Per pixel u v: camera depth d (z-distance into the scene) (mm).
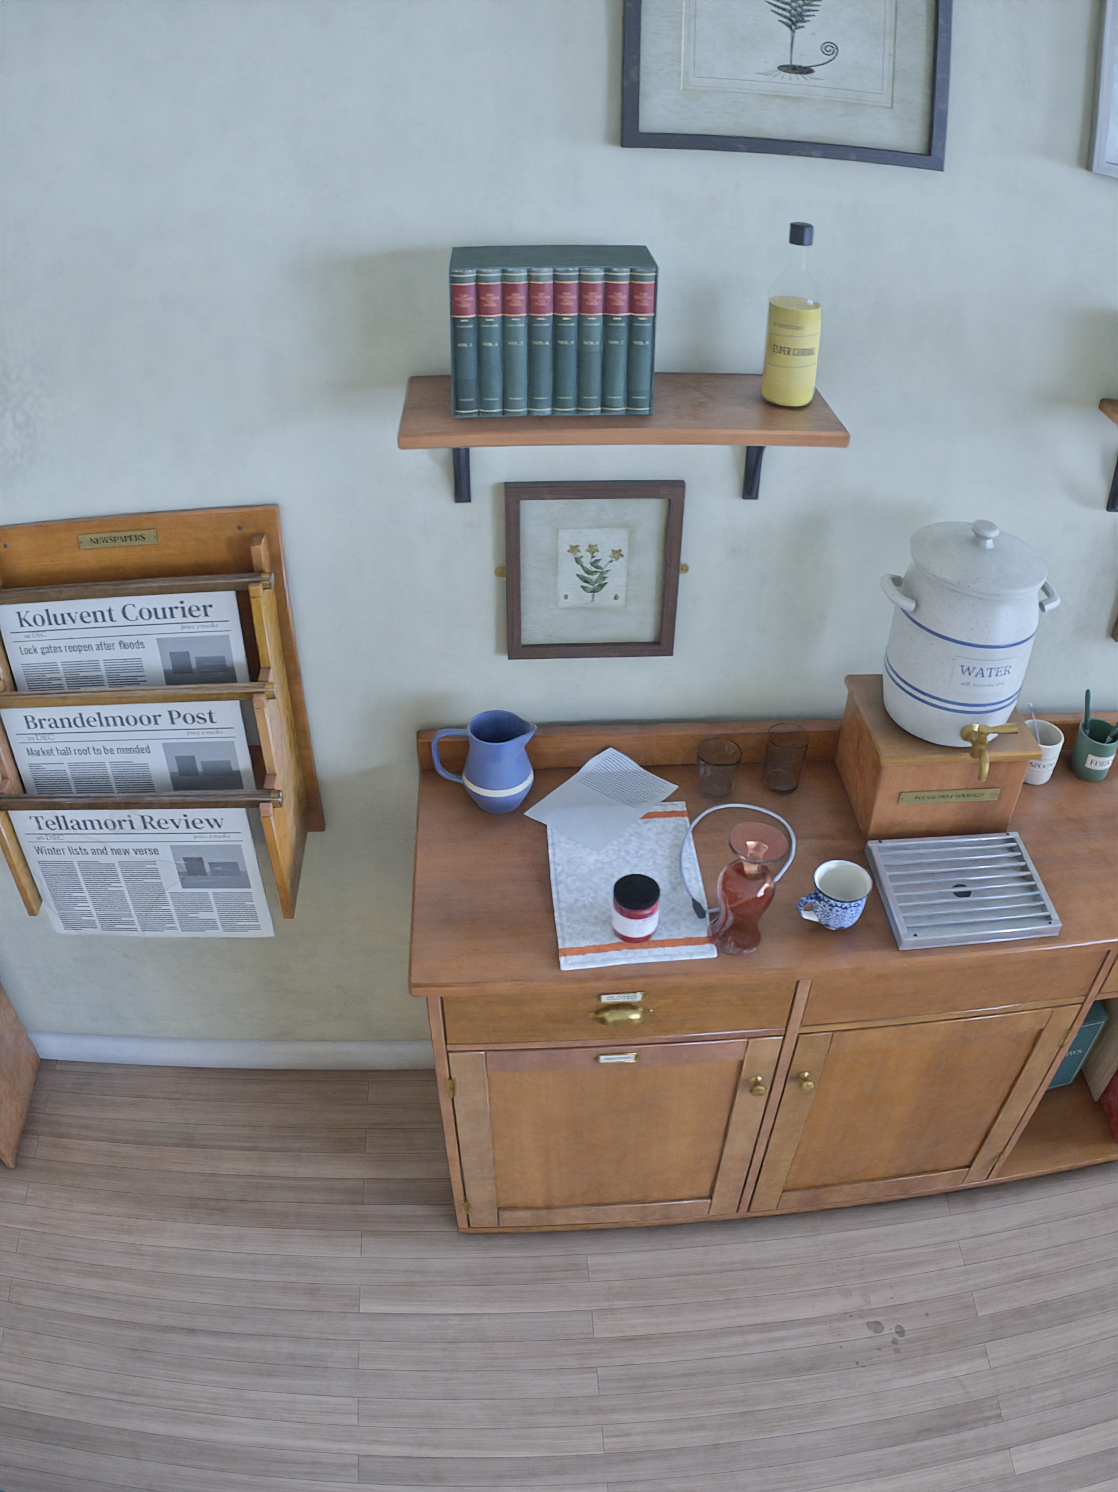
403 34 1208
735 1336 1909
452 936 1585
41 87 1176
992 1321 1890
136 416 1507
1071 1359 1790
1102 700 1934
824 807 1815
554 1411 1781
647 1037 1657
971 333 1505
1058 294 1464
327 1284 1984
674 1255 2061
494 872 1690
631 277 1282
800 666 1850
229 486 1590
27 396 1465
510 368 1340
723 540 1699
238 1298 1938
